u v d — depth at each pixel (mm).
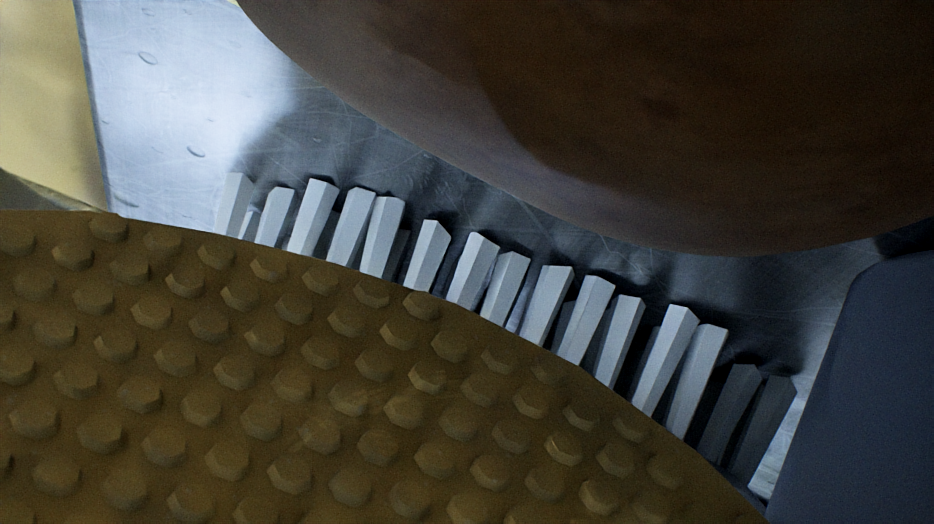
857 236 101
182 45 261
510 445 97
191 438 88
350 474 89
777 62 77
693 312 285
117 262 97
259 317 99
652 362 280
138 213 355
